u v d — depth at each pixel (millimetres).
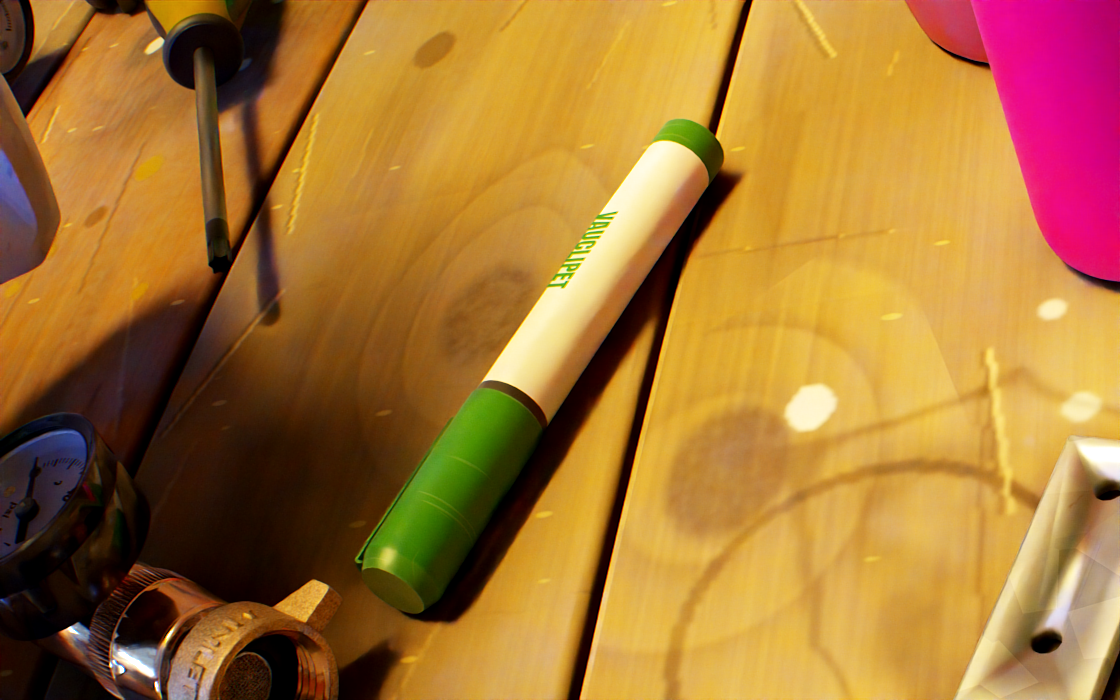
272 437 399
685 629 333
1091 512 324
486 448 355
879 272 389
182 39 489
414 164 462
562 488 366
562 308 378
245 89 516
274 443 397
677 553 346
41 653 368
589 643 343
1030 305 372
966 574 328
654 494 358
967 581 327
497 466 356
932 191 404
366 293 428
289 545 373
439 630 346
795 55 454
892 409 360
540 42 489
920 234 395
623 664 330
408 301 421
